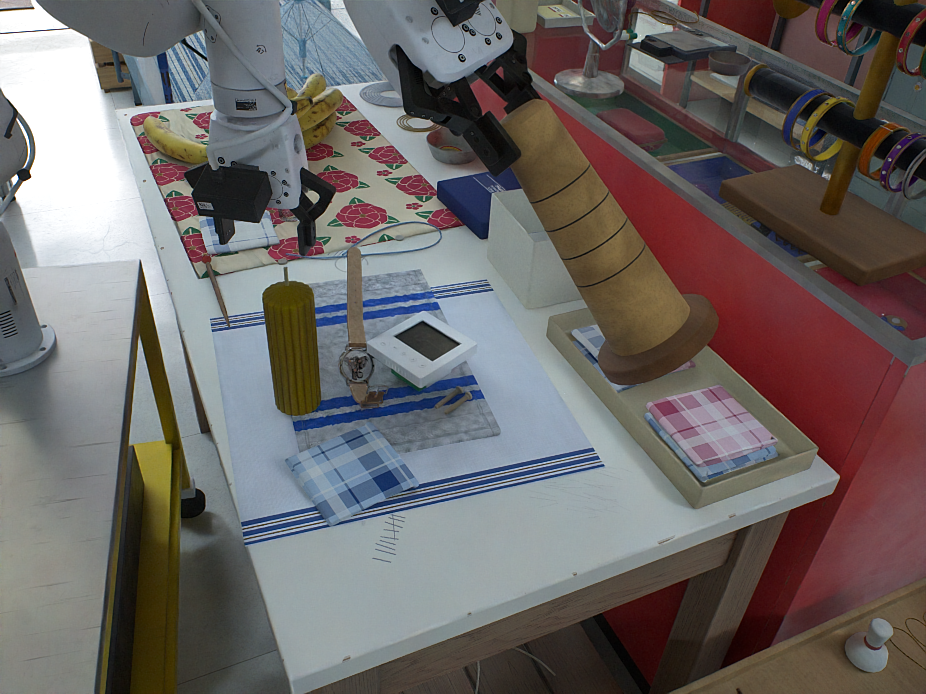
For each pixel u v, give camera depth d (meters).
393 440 0.840
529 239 0.994
